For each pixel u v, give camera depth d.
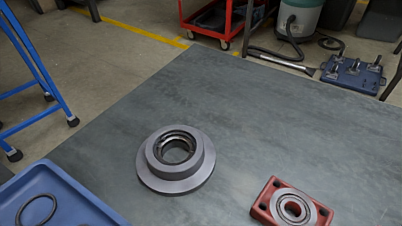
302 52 1.998
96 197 0.255
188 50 0.491
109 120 0.361
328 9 2.231
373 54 2.020
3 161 1.411
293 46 1.998
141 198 0.274
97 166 0.306
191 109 0.371
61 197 0.275
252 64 0.448
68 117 1.514
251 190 0.275
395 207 0.258
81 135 0.342
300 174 0.287
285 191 0.254
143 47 2.252
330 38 2.191
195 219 0.255
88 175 0.297
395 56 1.985
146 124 0.352
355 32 2.282
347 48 2.099
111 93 1.803
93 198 0.255
